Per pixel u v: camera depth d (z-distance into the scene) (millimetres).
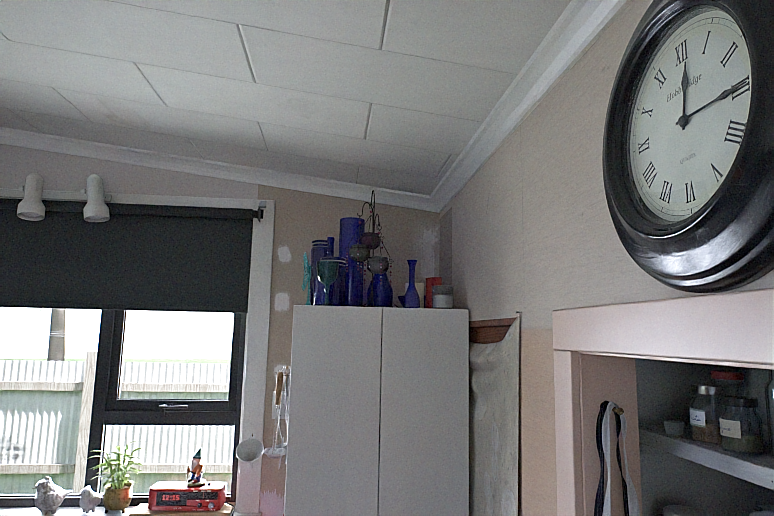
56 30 1384
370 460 1747
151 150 2323
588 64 1046
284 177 2389
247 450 2193
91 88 1732
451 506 1752
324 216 2423
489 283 1654
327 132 1832
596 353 973
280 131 1883
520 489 1330
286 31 1240
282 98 1608
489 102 1452
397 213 2459
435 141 1780
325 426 1748
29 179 2169
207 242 2329
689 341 694
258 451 2186
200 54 1406
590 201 1018
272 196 2413
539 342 1242
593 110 1019
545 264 1223
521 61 1230
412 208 2468
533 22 1082
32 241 2258
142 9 1231
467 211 1961
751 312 593
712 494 1205
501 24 1103
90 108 1915
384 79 1404
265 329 2310
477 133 1643
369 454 1749
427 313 1833
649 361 1234
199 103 1733
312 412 1750
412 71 1343
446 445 1778
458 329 1836
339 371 1777
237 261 2329
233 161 2318
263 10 1170
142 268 2283
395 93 1475
